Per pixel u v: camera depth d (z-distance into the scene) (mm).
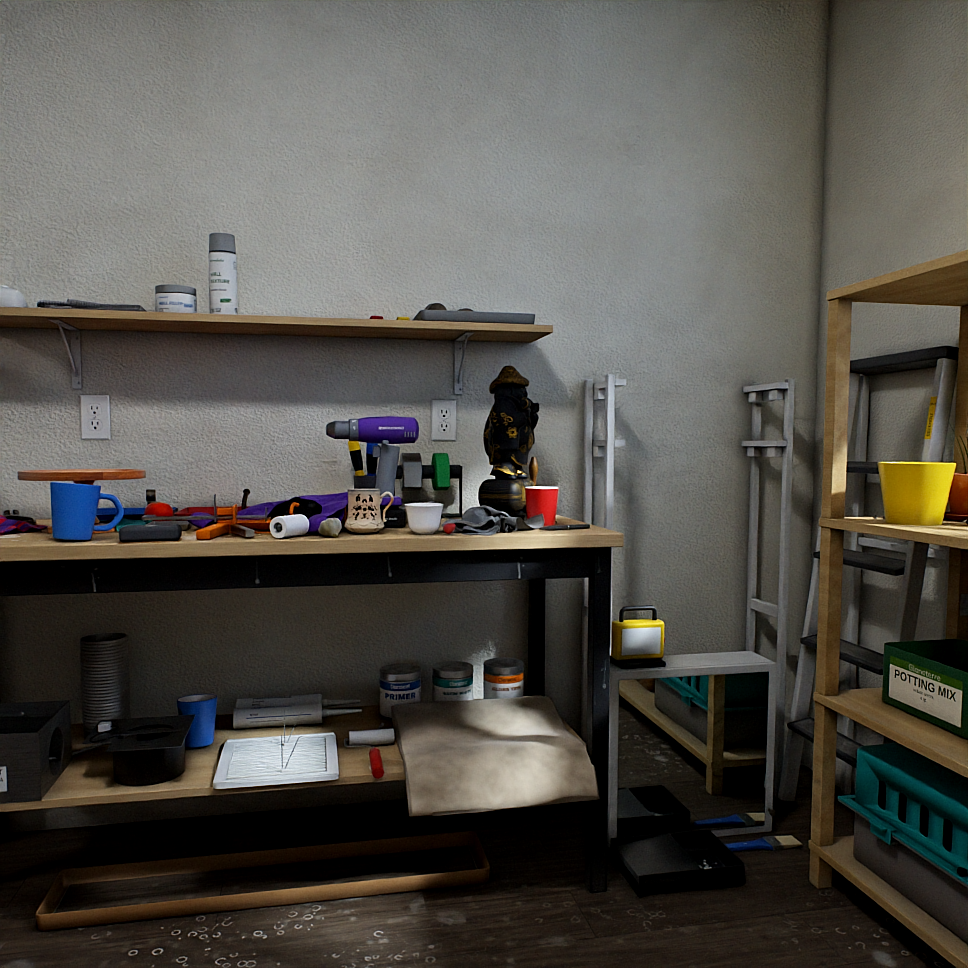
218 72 2087
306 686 2248
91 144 2040
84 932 1687
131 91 2050
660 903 1799
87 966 1577
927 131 2034
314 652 2246
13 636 2088
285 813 2235
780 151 2414
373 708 2200
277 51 2112
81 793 1658
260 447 2177
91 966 1577
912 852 1619
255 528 1751
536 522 1917
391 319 2221
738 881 1867
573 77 2273
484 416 2293
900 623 1914
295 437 2193
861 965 1585
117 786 1693
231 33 2087
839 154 2372
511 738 1934
